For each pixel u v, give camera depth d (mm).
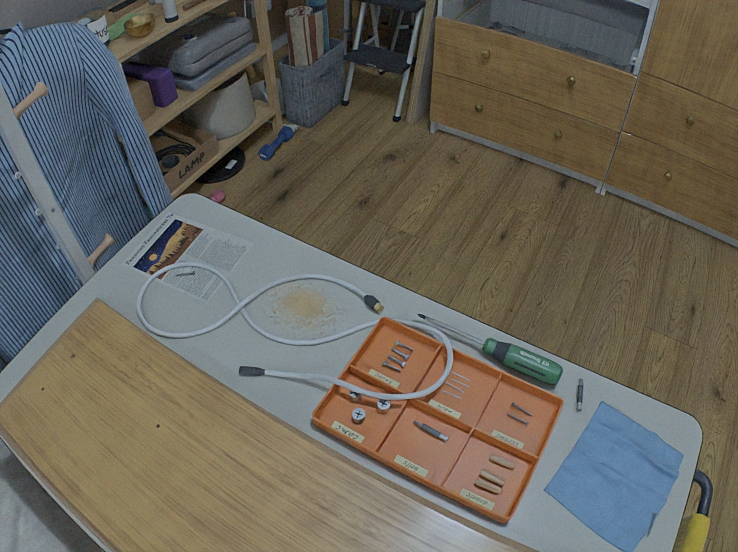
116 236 1022
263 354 663
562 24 2012
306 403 617
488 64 1813
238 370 648
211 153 1905
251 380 638
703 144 1528
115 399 593
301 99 2136
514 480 542
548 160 1953
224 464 543
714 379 1384
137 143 892
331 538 489
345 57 2192
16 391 593
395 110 2323
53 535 655
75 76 734
